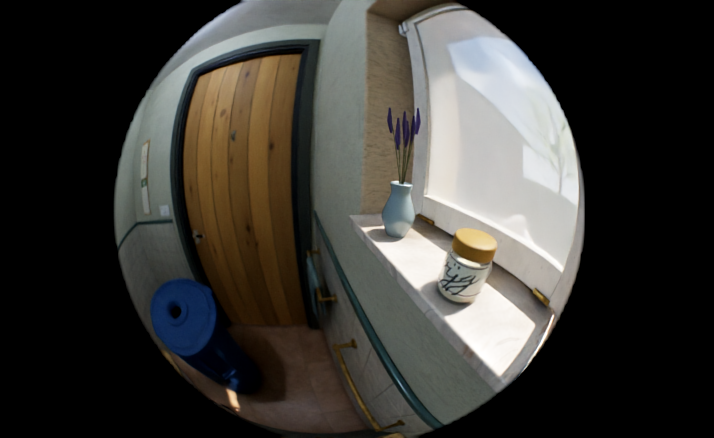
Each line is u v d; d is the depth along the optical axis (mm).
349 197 465
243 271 1189
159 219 745
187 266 941
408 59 313
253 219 1111
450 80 218
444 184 298
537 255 106
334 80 558
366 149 363
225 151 915
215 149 883
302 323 1518
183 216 857
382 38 275
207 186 933
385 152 376
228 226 1063
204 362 290
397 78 326
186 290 633
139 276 396
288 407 503
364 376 396
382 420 205
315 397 692
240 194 1035
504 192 174
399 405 169
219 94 748
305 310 1411
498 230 181
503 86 114
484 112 176
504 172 169
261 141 981
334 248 676
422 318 193
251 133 941
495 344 71
